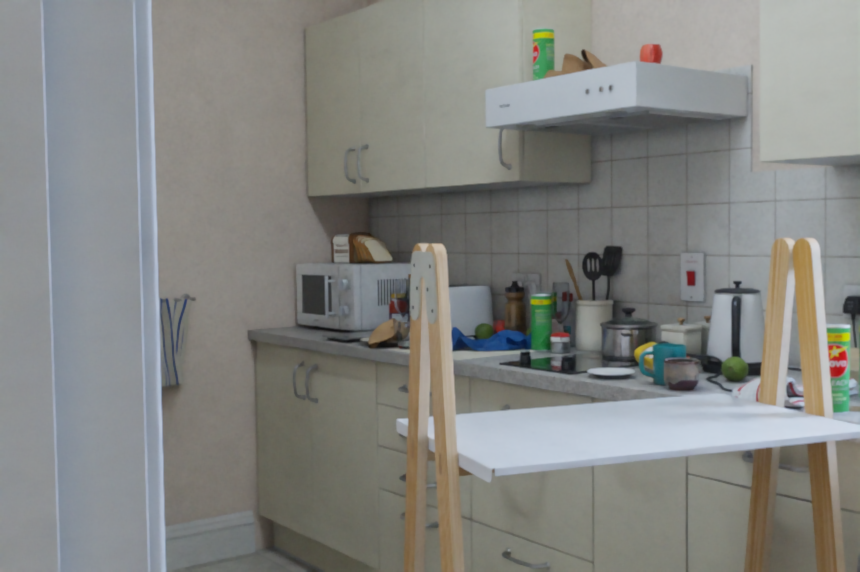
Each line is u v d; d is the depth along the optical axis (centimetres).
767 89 241.6
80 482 44.4
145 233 46.4
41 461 42.2
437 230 401.7
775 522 214.6
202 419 398.2
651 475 241.9
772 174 277.4
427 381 173.7
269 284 413.9
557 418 190.8
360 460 347.4
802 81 234.0
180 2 387.4
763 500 206.0
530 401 275.8
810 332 191.8
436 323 164.5
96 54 44.3
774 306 201.1
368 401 341.8
